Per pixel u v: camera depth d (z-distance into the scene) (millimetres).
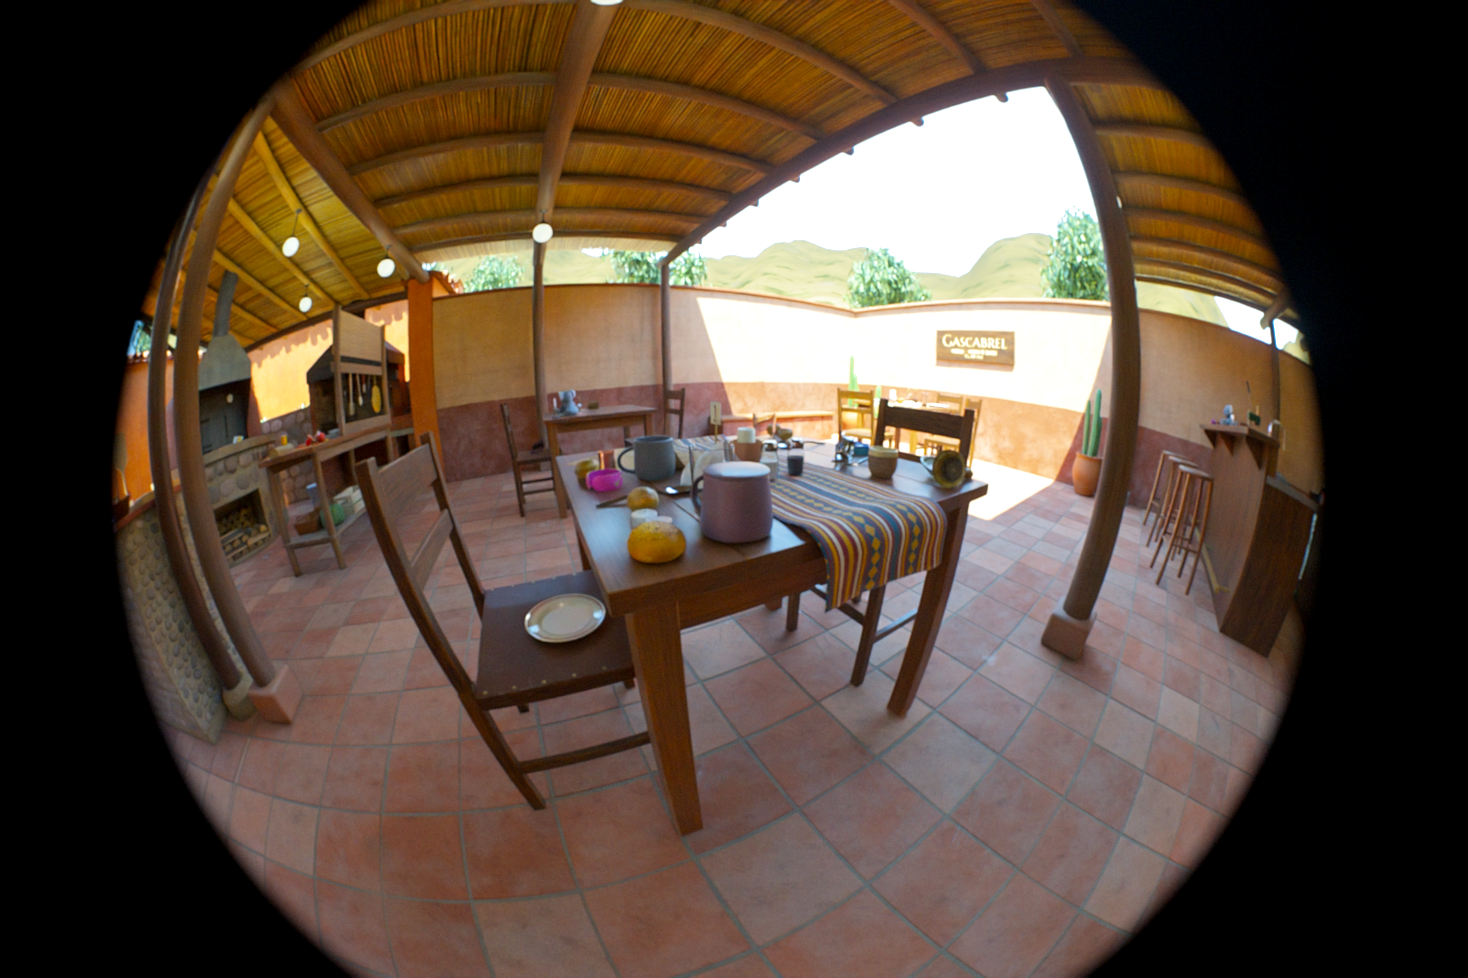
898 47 685
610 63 947
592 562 454
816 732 944
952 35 441
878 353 5818
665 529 446
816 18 610
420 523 2569
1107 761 485
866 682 1122
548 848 552
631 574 410
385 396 2703
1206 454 1450
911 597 1593
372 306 2943
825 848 580
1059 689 853
